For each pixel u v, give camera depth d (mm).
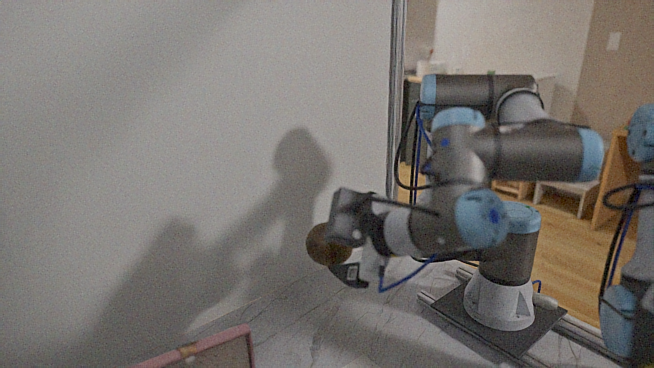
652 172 533
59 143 587
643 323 338
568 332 784
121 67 609
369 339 785
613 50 3008
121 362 740
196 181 733
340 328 813
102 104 607
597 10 3024
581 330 768
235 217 805
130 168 657
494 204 457
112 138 628
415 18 4222
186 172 717
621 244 597
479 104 659
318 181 915
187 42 658
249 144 780
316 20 796
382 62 936
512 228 708
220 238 797
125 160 649
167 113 669
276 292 919
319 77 838
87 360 700
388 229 539
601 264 2596
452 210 461
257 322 833
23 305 616
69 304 656
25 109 551
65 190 608
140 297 728
